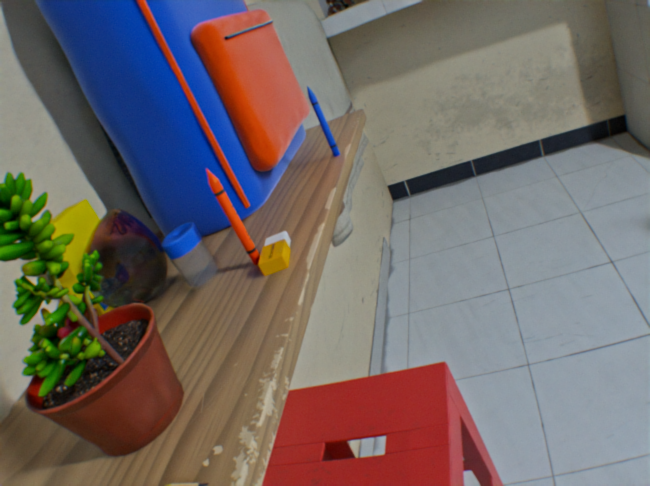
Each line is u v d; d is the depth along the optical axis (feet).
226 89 1.518
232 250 1.446
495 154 6.914
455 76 6.433
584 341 3.684
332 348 3.525
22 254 0.690
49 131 1.545
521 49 6.078
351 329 4.044
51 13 1.306
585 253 4.597
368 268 5.091
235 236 1.540
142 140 1.502
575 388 3.348
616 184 5.376
